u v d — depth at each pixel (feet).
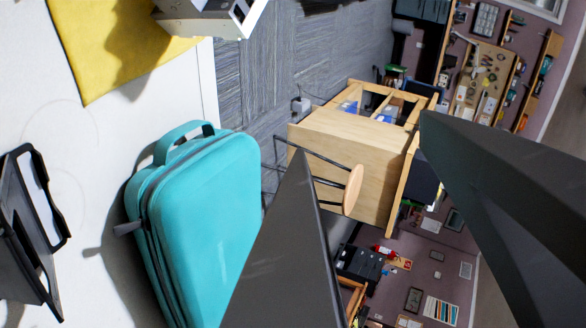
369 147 6.582
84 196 0.727
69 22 0.472
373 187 7.221
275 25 4.936
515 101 12.847
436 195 6.747
